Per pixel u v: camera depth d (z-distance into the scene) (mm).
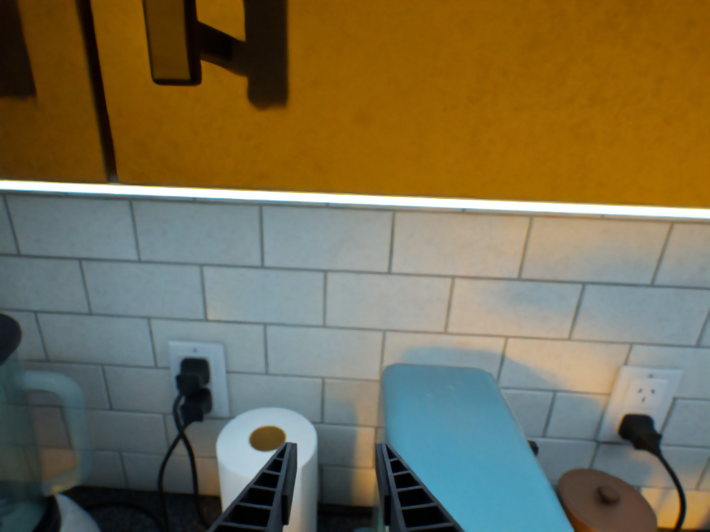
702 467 611
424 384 442
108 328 579
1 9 139
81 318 576
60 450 669
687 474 617
